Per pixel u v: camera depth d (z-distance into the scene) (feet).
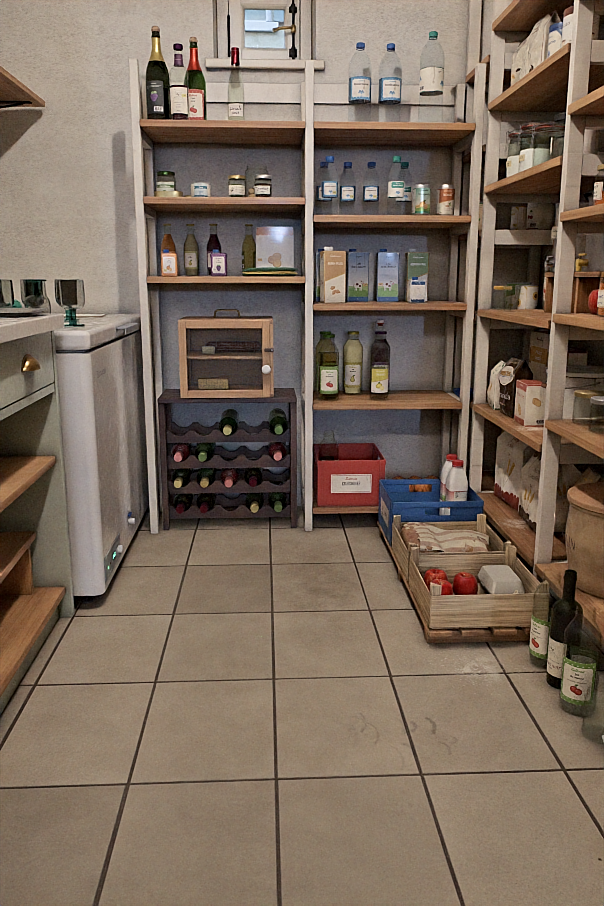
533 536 8.337
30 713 5.901
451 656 6.790
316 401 9.904
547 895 4.169
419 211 9.405
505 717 5.853
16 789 5.028
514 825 4.700
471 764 5.289
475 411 9.631
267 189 9.329
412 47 9.908
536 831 4.650
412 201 10.340
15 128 9.880
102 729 5.694
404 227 10.273
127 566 8.898
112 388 8.241
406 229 10.418
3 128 9.872
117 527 8.432
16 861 4.409
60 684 6.333
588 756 5.378
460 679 6.404
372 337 10.724
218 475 10.688
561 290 6.969
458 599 6.855
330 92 9.936
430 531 8.438
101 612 7.676
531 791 5.012
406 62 9.945
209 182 9.259
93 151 9.990
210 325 9.506
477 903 4.116
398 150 10.184
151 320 10.514
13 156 9.954
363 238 10.415
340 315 10.632
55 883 4.250
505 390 8.810
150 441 9.735
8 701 6.058
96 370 7.469
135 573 8.682
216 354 9.980
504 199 9.208
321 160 10.159
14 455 7.171
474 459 9.920
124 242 10.263
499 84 8.912
